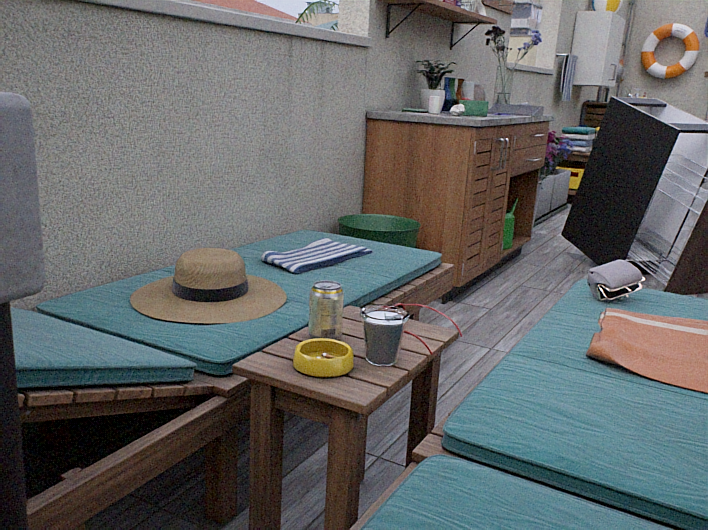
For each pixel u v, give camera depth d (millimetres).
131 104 1799
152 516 1434
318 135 2623
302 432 1803
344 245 2213
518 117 3115
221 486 1390
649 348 1480
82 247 1743
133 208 1868
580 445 1069
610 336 1502
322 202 2738
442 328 1420
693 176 3386
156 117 1883
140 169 1865
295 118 2468
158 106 1883
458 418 1142
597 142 3595
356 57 2770
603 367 1386
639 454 1057
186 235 2072
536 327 1604
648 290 1962
